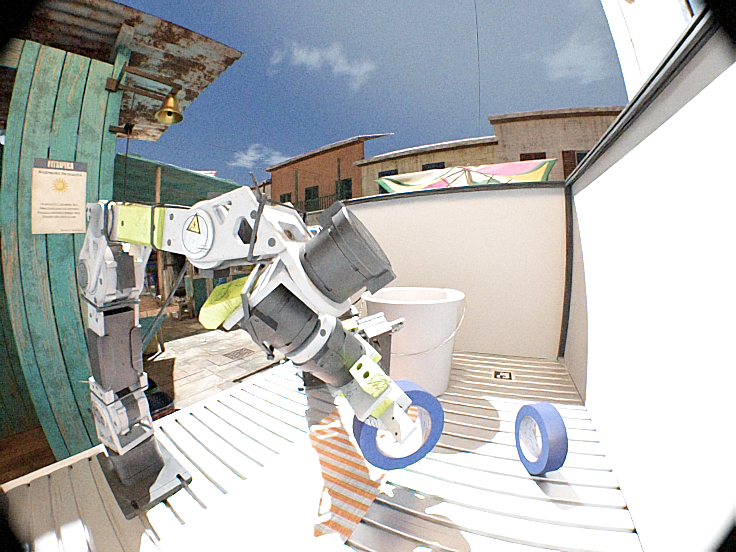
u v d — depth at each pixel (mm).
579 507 253
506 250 833
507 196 807
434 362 606
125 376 294
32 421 975
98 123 708
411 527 278
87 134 680
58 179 616
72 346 696
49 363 611
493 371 753
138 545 195
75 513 199
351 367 239
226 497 311
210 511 279
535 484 317
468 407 574
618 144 342
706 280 165
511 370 745
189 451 402
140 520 232
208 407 568
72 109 602
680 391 188
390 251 1043
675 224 216
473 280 900
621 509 229
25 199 521
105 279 236
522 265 812
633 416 281
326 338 222
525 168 2024
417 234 981
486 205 846
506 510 283
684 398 179
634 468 240
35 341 571
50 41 501
